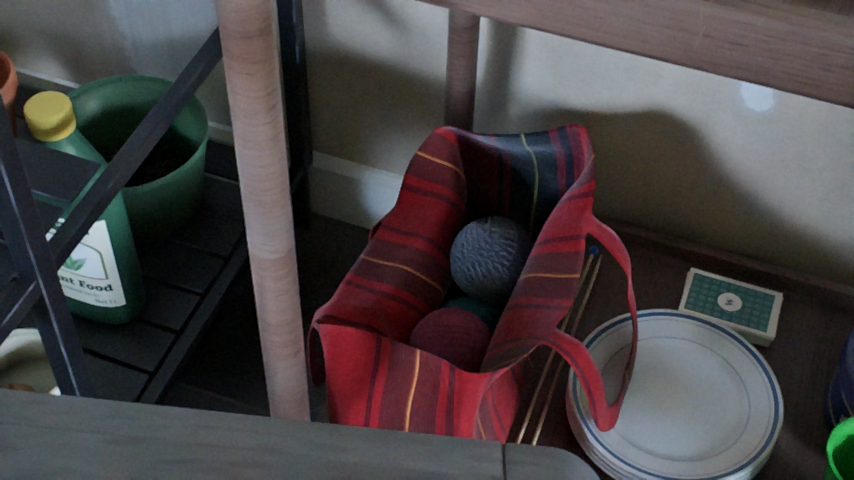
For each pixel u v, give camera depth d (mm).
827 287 1189
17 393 472
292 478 357
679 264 1232
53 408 444
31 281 879
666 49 557
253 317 1337
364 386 964
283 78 1263
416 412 946
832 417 1092
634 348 1102
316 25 1246
